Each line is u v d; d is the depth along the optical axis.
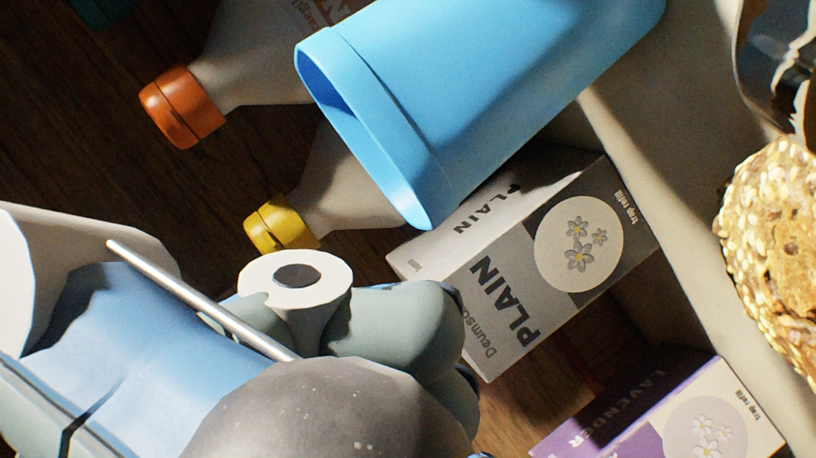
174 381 0.095
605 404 0.451
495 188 0.407
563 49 0.218
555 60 0.218
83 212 0.477
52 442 0.095
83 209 0.477
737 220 0.227
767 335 0.232
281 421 0.083
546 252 0.363
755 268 0.220
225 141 0.488
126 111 0.480
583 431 0.438
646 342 0.513
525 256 0.360
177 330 0.103
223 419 0.086
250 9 0.360
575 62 0.222
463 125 0.211
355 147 0.267
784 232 0.204
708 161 0.285
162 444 0.091
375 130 0.205
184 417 0.092
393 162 0.206
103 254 0.114
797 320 0.214
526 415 0.505
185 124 0.364
